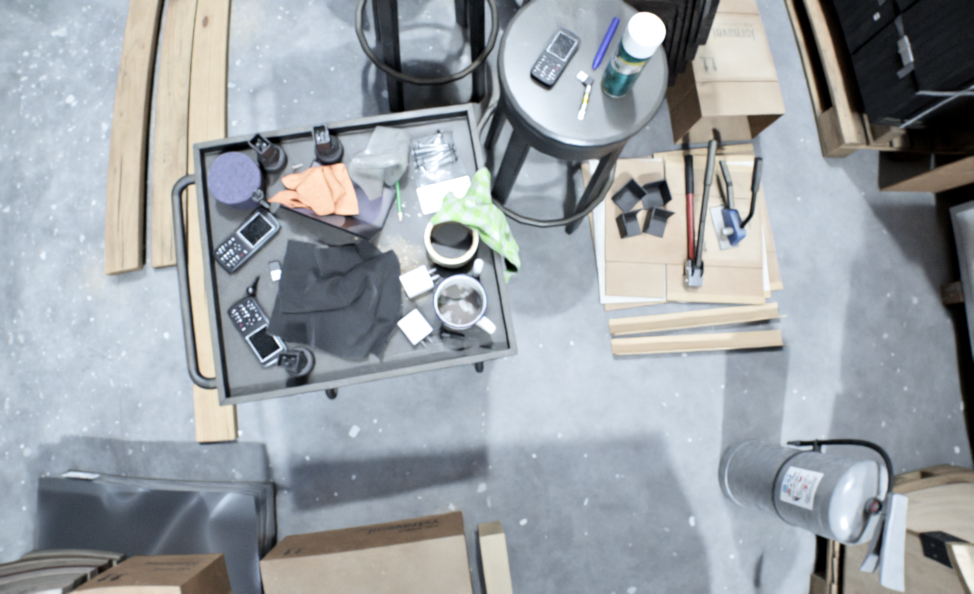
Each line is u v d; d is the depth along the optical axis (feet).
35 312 5.520
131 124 5.632
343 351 3.208
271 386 3.175
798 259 6.143
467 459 5.617
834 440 4.501
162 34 6.057
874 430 5.925
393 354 3.243
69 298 5.575
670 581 5.564
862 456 5.873
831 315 6.078
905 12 4.686
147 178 5.813
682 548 5.621
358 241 3.324
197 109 5.825
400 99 5.743
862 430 5.916
